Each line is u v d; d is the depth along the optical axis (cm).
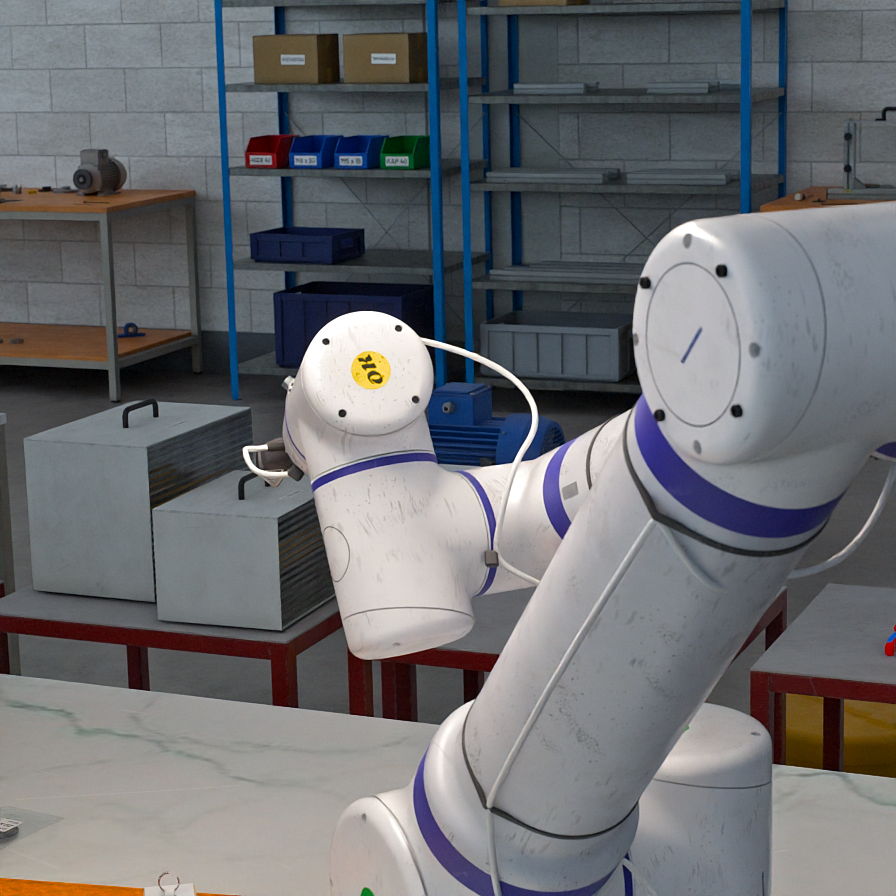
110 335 965.1
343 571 169.9
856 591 370.8
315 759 256.2
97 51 1030.0
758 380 115.2
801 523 126.8
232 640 354.2
